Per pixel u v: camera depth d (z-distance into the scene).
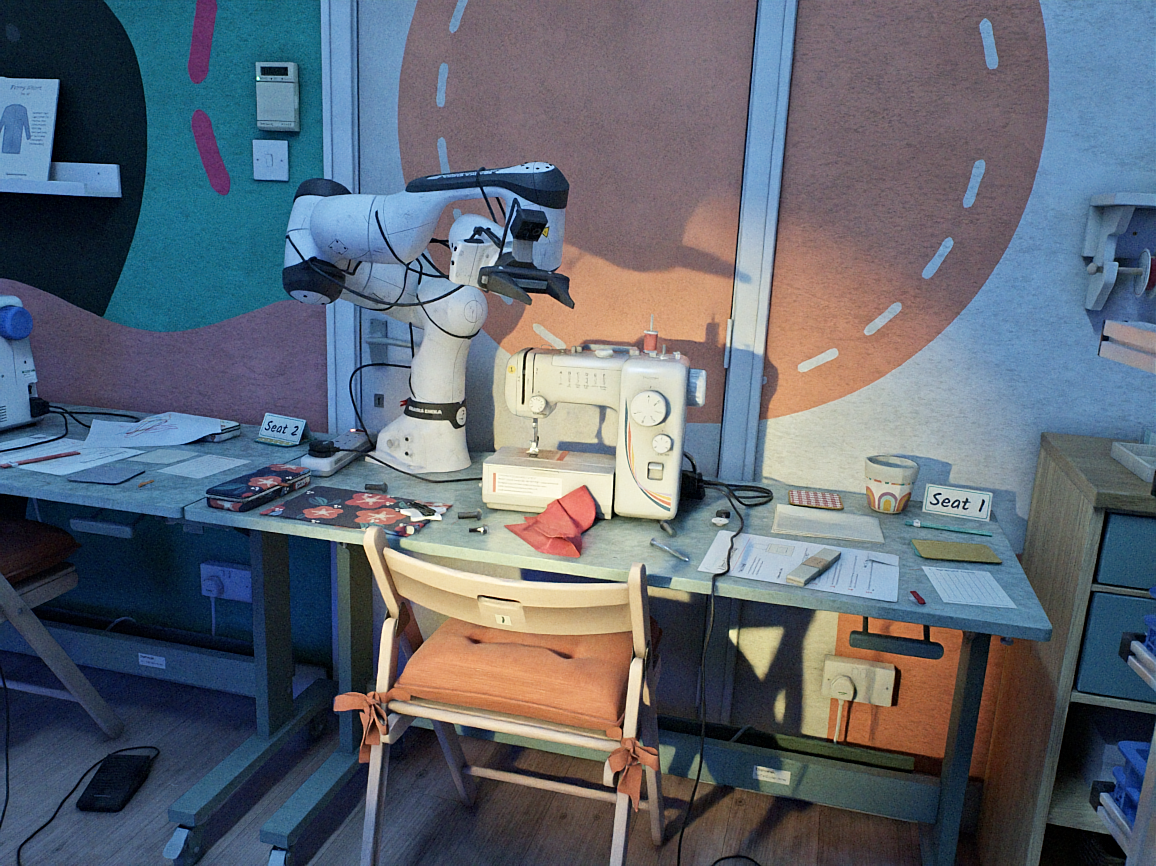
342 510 1.686
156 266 2.301
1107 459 1.655
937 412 1.920
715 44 1.874
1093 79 1.723
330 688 2.307
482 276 1.373
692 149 1.930
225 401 2.336
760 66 1.846
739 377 1.991
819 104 1.847
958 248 1.842
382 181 2.112
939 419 1.922
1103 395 1.835
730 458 2.034
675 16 1.881
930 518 1.814
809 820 2.105
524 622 1.489
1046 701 1.615
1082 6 1.702
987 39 1.751
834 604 1.403
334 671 2.409
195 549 2.458
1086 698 1.543
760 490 1.929
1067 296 1.813
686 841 2.014
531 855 1.947
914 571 1.532
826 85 1.837
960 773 1.702
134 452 1.992
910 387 1.922
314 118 2.115
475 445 2.198
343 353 2.210
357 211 1.535
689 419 2.056
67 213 2.330
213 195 2.220
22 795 2.057
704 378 1.682
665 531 1.665
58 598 2.612
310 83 2.099
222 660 2.146
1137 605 1.489
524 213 1.378
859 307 1.912
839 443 1.983
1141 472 1.533
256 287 2.245
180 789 2.104
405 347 2.123
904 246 1.866
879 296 1.898
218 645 2.323
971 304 1.859
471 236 1.470
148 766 2.158
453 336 1.870
